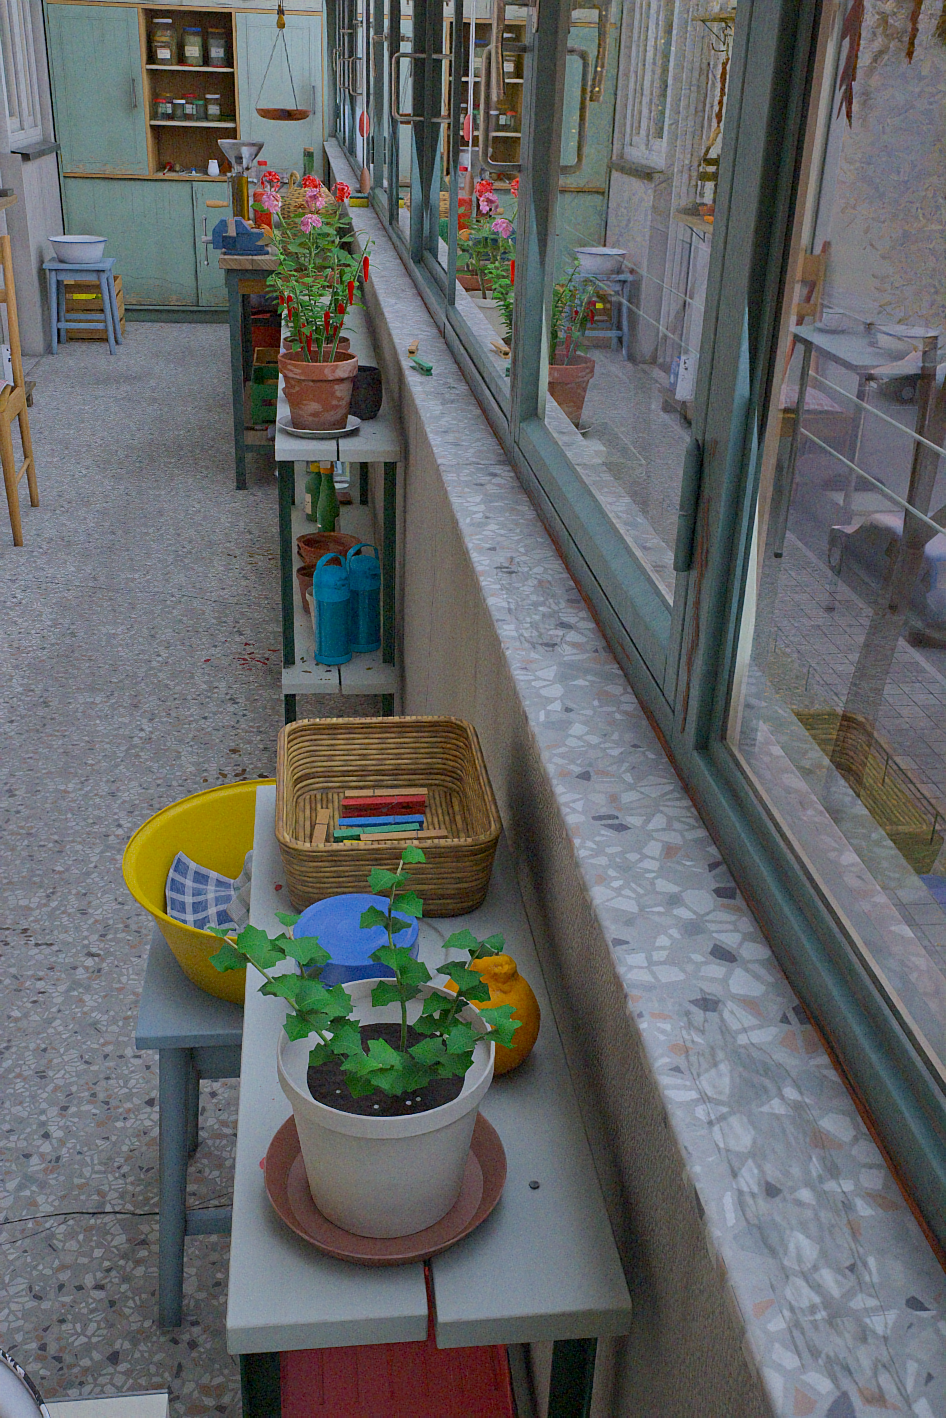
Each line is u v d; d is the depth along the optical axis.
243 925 1.566
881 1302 0.483
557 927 1.011
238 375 4.727
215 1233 1.617
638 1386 0.783
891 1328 0.473
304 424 2.382
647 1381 0.761
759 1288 0.486
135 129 7.474
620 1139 0.816
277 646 3.591
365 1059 0.656
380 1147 0.708
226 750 3.038
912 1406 0.446
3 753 2.990
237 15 7.293
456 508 1.341
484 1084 0.726
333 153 6.648
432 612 1.969
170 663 3.467
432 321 2.331
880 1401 0.447
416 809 1.178
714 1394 0.632
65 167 7.517
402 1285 0.730
